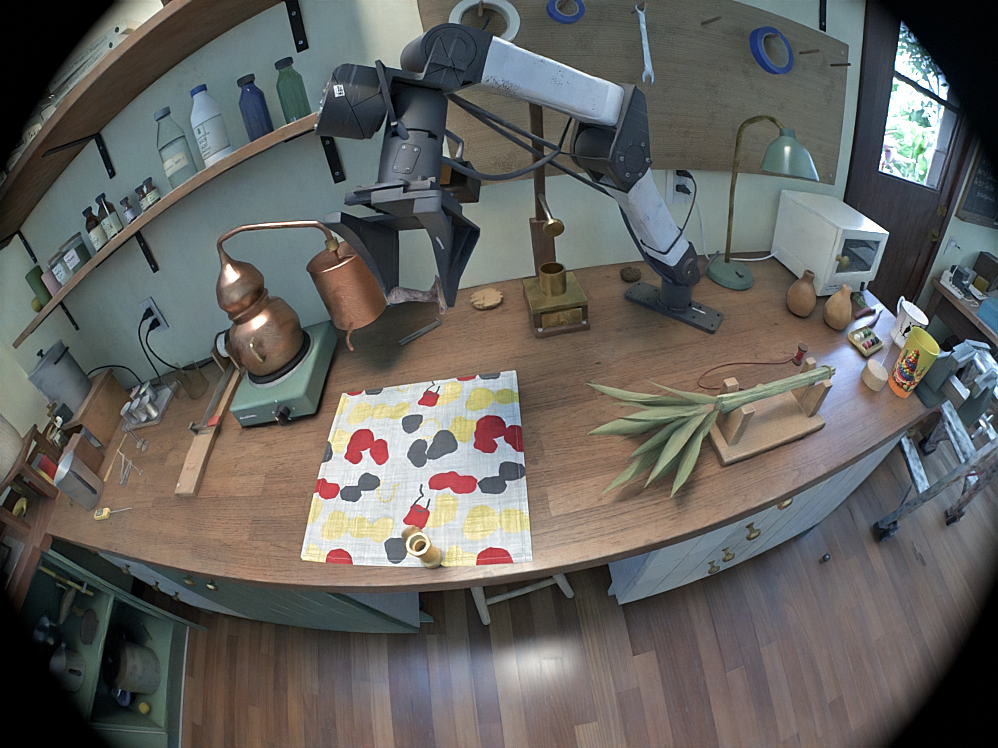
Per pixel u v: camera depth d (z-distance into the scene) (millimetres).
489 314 745
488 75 261
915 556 711
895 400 411
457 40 222
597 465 476
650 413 418
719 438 451
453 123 560
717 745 588
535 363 628
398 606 874
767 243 797
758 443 430
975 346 532
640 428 412
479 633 1062
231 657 953
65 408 538
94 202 441
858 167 576
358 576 406
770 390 407
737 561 889
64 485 418
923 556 688
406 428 569
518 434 531
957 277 738
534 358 637
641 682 842
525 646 1010
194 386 767
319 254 559
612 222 752
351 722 814
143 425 684
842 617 727
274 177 582
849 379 475
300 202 634
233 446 594
